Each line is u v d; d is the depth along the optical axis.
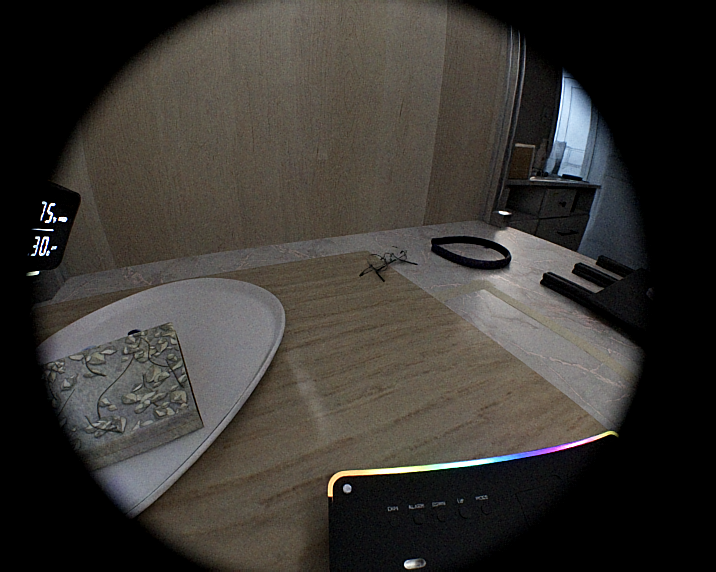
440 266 0.473
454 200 0.695
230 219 0.491
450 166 0.640
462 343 0.291
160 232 0.450
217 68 0.375
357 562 0.104
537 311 0.353
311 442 0.192
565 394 0.230
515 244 0.591
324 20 0.397
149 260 0.462
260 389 0.233
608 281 0.408
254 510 0.150
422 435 0.198
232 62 0.379
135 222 0.425
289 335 0.298
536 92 1.529
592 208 2.248
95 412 0.169
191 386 0.220
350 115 0.493
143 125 0.369
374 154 0.549
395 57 0.472
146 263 0.462
